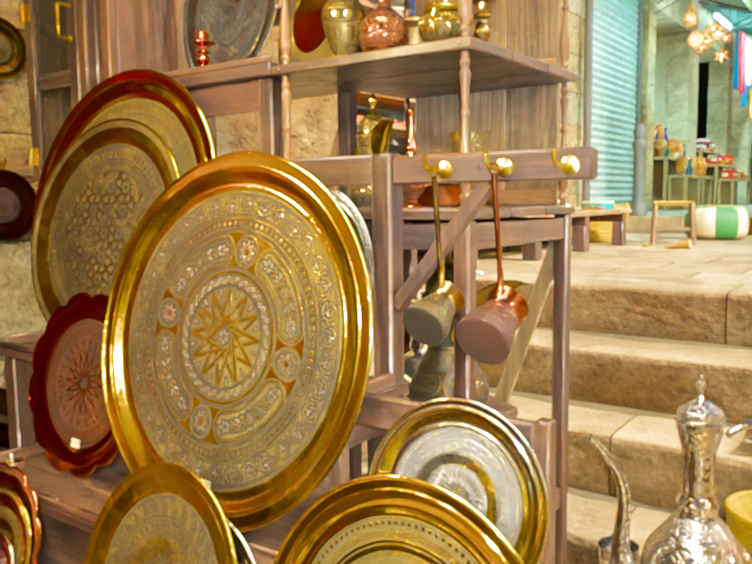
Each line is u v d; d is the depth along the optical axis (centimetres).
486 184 112.2
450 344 146.0
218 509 99.9
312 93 169.8
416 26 153.4
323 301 109.6
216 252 123.9
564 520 163.2
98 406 139.7
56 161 174.0
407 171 119.6
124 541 112.0
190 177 128.2
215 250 124.1
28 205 228.4
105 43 177.4
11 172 223.3
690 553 124.9
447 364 145.4
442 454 97.1
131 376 132.5
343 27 140.5
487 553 80.6
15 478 131.9
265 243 117.8
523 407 258.6
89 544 115.7
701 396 127.6
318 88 162.3
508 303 109.3
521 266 370.6
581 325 293.3
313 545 94.0
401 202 124.2
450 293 115.4
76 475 139.7
